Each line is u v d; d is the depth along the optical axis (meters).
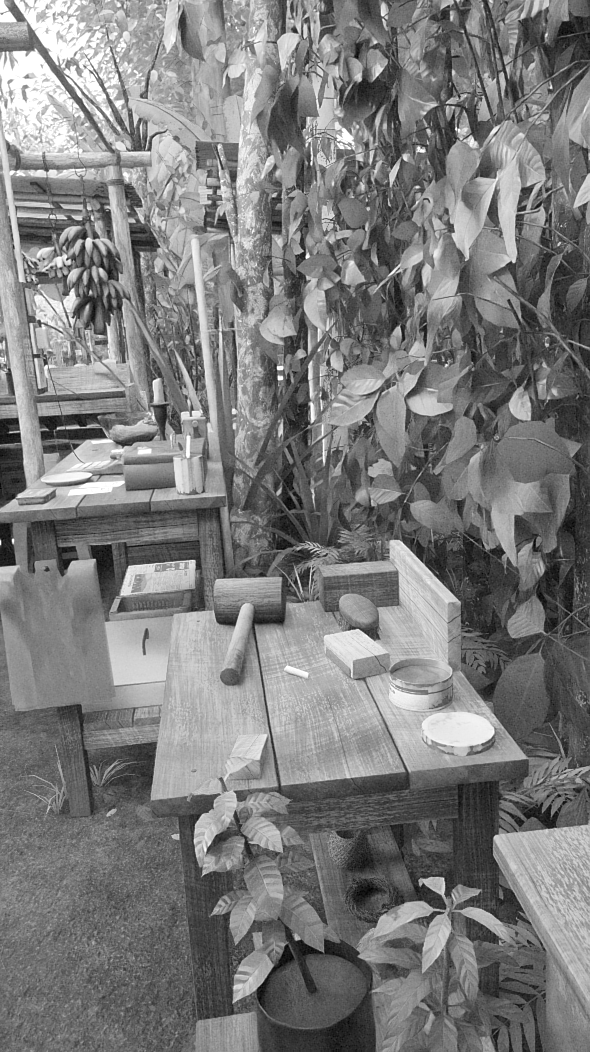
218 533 1.796
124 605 2.569
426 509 2.042
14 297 2.168
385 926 0.516
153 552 3.286
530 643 1.307
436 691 1.036
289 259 3.736
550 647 1.285
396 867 1.321
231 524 4.005
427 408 2.078
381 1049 0.523
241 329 3.797
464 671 2.139
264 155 3.584
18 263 2.164
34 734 2.352
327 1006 0.710
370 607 1.306
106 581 3.846
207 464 2.208
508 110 1.917
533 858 0.795
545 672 1.250
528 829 1.392
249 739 0.979
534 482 1.536
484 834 0.968
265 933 0.658
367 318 3.487
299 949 0.704
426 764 0.915
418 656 1.218
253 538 3.959
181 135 9.105
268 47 3.480
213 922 0.956
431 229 1.512
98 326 3.054
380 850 1.366
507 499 1.266
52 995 1.407
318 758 0.941
